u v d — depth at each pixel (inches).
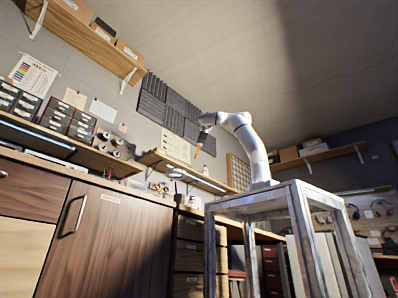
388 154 92.23
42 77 53.24
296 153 115.07
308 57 73.02
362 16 60.07
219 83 87.11
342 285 57.60
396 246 70.96
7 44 49.82
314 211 31.70
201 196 83.68
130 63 66.25
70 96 57.05
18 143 44.92
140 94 75.88
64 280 23.64
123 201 31.87
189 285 35.80
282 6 59.57
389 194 86.51
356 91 84.58
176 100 89.81
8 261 20.89
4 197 22.18
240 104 97.37
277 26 64.60
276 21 63.32
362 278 24.82
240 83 86.13
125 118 68.38
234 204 32.68
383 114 95.02
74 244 25.45
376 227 85.86
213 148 98.36
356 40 66.32
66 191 26.64
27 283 21.38
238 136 37.57
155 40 72.33
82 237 26.31
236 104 97.61
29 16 55.47
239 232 59.60
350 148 99.20
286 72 79.37
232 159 106.62
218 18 64.01
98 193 29.50
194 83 88.31
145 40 72.66
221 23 65.27
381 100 87.68
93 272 25.98
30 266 21.95
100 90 64.78
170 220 37.25
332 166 106.94
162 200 36.53
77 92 58.85
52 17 55.17
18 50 51.17
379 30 63.05
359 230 89.30
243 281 85.97
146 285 30.34
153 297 30.53
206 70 81.78
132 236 31.15
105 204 29.73
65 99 55.77
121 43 64.96
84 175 28.25
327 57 72.40
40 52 54.95
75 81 59.61
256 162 37.73
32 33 54.28
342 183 101.09
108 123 63.13
